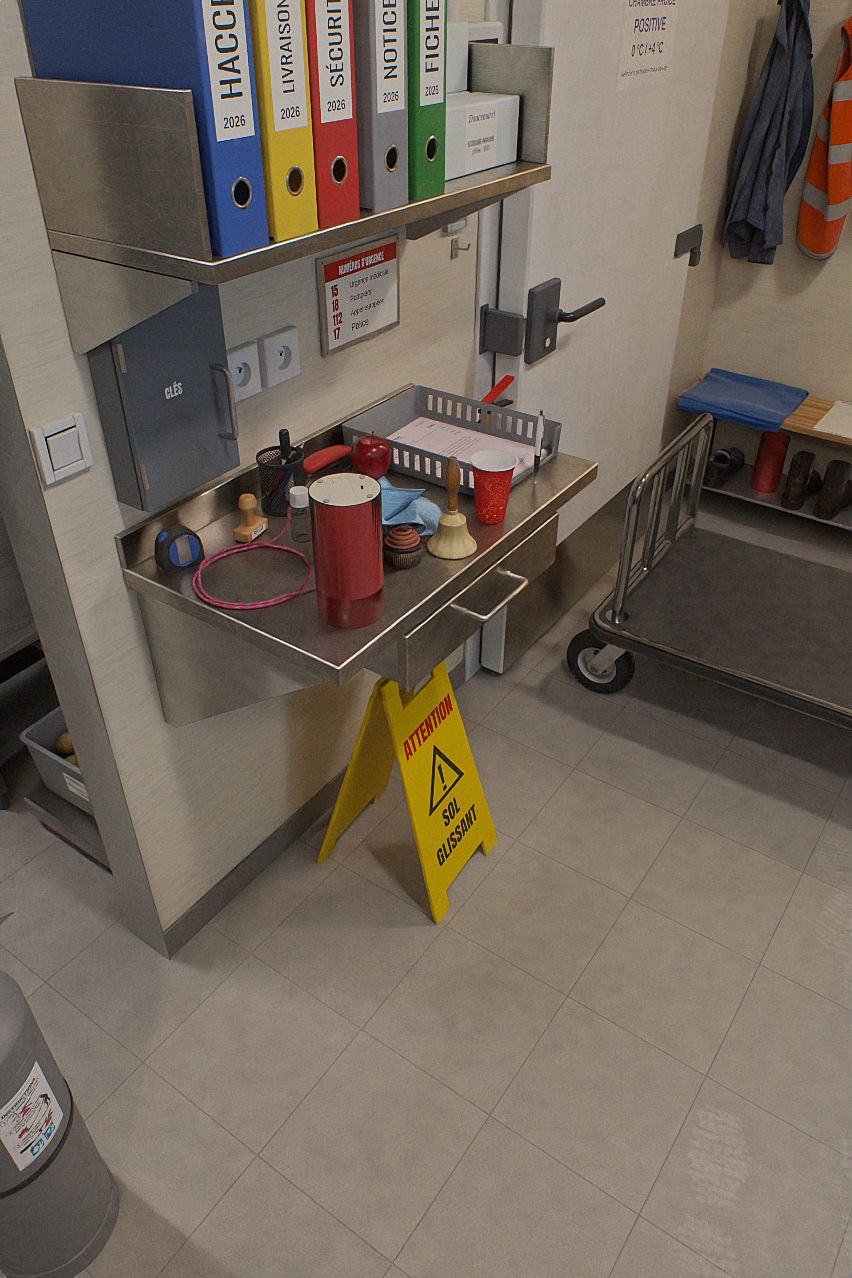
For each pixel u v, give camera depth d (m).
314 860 2.168
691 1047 1.795
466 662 2.659
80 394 1.297
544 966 1.941
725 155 2.973
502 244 2.007
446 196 1.339
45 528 1.329
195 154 0.971
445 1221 1.543
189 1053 1.782
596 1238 1.521
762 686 2.249
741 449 3.594
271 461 1.622
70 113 1.040
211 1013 1.850
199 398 1.390
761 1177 1.598
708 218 3.041
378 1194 1.577
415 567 1.475
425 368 1.985
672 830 2.245
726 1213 1.552
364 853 2.185
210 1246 1.509
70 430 1.286
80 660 1.477
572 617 2.967
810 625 2.434
